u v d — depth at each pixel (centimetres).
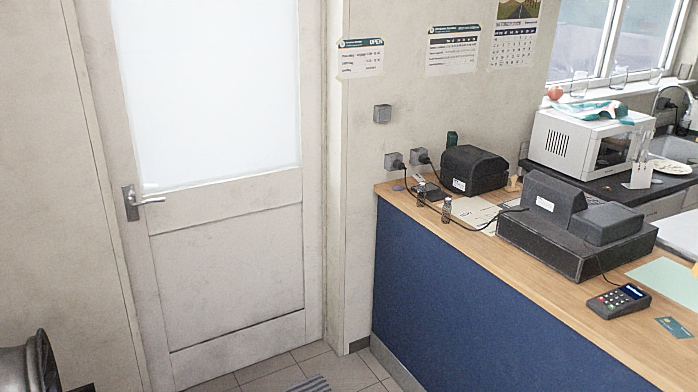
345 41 189.9
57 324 175.7
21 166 151.6
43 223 160.8
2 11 135.3
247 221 218.5
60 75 147.7
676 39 321.9
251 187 211.6
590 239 155.2
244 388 236.4
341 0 183.9
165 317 216.2
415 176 225.6
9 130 146.5
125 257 192.3
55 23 142.2
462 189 209.7
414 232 202.5
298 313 252.0
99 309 181.4
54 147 154.1
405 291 217.7
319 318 260.7
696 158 294.2
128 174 184.0
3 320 166.0
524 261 165.7
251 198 213.6
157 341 217.1
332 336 257.0
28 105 146.5
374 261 242.6
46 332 174.8
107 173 164.9
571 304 145.2
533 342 156.6
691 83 320.9
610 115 242.1
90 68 164.8
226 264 221.4
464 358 189.9
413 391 228.3
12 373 142.7
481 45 224.6
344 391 235.8
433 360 209.1
